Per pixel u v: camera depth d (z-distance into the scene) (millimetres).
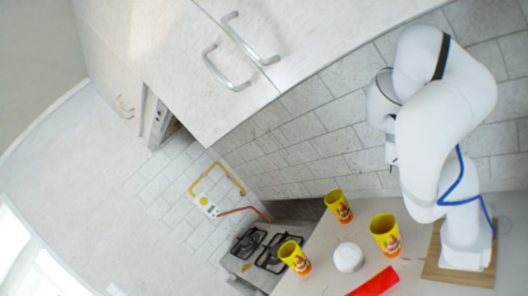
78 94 982
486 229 250
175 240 1231
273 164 1057
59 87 839
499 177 283
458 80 125
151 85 569
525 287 124
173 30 336
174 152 1243
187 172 1275
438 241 402
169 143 1231
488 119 244
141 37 407
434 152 161
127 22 383
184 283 1237
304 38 218
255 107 383
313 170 886
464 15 146
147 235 1158
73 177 978
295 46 235
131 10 340
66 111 952
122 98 822
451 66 131
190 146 1289
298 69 262
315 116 666
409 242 488
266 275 915
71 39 629
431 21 217
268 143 956
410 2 101
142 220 1151
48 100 836
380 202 693
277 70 286
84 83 981
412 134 173
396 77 243
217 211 1225
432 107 147
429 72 168
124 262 1087
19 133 786
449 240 324
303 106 668
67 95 935
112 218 1073
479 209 339
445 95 136
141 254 1135
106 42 521
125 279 1080
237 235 1406
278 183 1162
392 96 277
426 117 153
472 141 314
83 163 1007
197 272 1279
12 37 341
